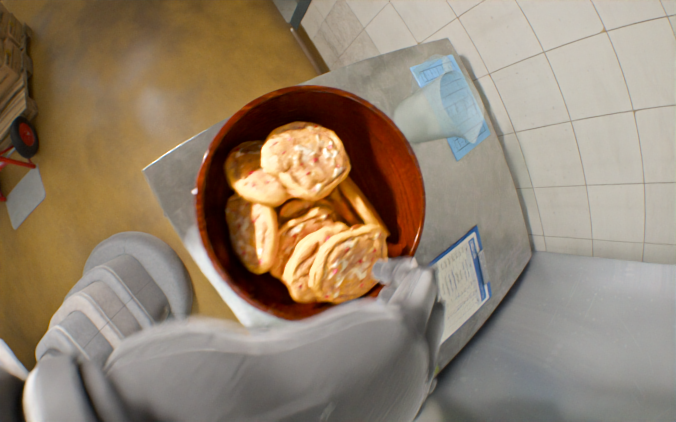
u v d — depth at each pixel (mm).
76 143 851
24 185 686
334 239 273
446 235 561
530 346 494
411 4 692
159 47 1007
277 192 270
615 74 323
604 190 497
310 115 358
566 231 679
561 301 536
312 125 315
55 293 780
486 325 649
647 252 401
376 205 422
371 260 304
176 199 354
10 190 629
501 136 743
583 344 385
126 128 975
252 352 57
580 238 636
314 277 275
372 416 64
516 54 536
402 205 378
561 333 458
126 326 571
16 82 498
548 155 626
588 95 422
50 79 713
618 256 511
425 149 536
